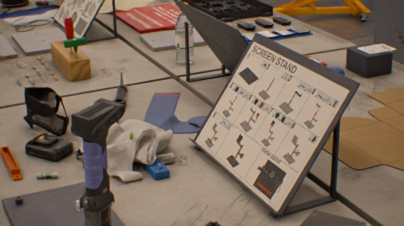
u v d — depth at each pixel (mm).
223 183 1702
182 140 1940
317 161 1797
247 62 1852
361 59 2374
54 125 1979
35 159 1848
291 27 2922
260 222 1529
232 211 1577
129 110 2154
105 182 1254
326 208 1575
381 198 1608
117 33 2973
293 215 1552
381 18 4598
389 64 2393
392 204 1580
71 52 2482
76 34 2881
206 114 2109
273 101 1702
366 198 1611
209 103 2231
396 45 4508
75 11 3001
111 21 3152
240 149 1728
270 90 1729
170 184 1704
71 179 1738
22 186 1708
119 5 3416
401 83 2318
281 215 1526
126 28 3033
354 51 2405
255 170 1651
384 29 4590
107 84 2377
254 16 3147
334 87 1553
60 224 1515
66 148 1852
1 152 1867
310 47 2712
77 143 1938
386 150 1837
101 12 3296
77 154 1836
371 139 1905
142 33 2948
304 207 1573
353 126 1990
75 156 1861
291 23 3044
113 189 1686
